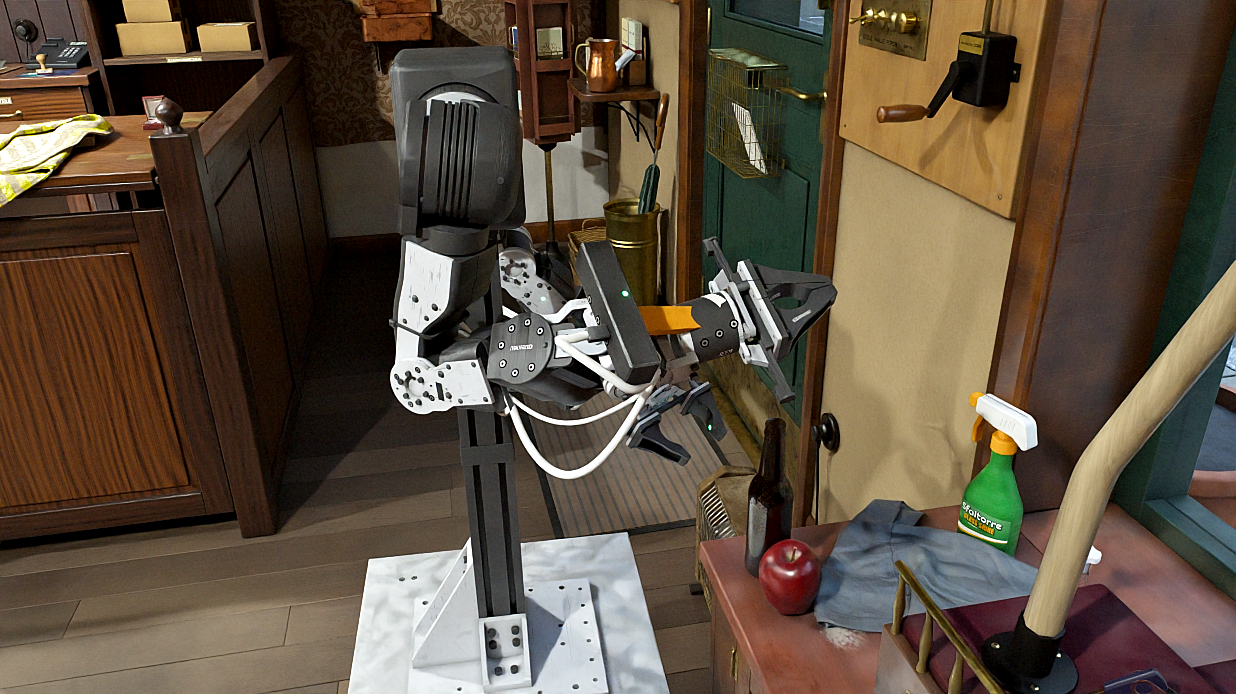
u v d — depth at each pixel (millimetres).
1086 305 1210
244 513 2184
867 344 1729
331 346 3225
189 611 1984
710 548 1281
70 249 1884
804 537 1300
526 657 1146
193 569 2114
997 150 1238
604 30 3881
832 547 1278
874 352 1704
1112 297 1214
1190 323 525
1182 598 1172
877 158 1616
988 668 718
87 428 2041
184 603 2008
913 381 1569
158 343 2003
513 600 1164
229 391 2050
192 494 2158
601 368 689
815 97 1871
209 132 2138
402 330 854
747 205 2463
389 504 2338
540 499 2348
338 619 1953
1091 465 610
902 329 1589
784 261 2235
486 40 3816
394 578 1351
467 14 3756
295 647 1879
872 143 1589
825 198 1793
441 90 835
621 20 3567
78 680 1806
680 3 2651
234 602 2008
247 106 2442
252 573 2097
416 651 1170
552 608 1272
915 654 755
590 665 1173
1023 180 1186
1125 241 1180
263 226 2570
